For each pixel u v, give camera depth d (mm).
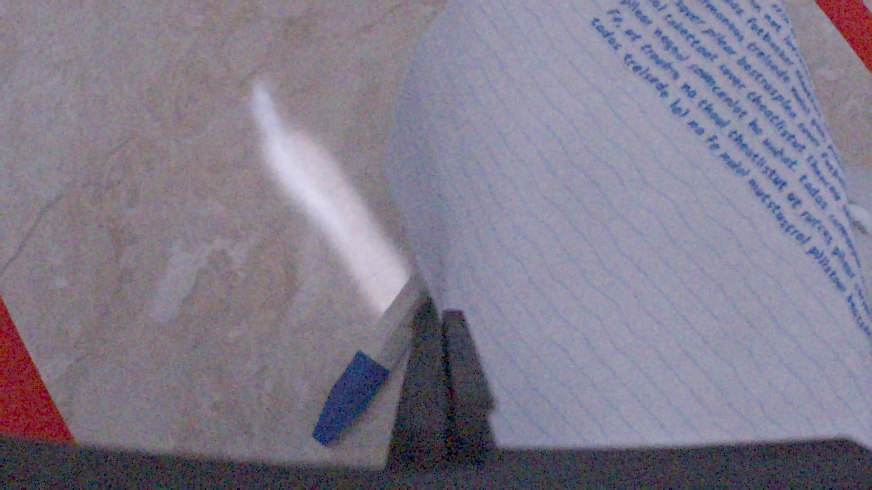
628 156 173
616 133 173
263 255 197
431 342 97
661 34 175
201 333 191
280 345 192
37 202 198
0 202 197
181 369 189
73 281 193
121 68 209
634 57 174
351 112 209
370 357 179
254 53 212
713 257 170
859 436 161
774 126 169
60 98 206
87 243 196
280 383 189
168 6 215
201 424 186
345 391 177
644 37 175
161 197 200
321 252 198
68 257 194
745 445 64
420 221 118
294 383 190
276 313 194
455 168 148
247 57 212
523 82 167
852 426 161
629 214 173
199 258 196
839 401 161
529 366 168
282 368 190
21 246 194
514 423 167
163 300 193
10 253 193
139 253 196
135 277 194
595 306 173
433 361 83
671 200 172
